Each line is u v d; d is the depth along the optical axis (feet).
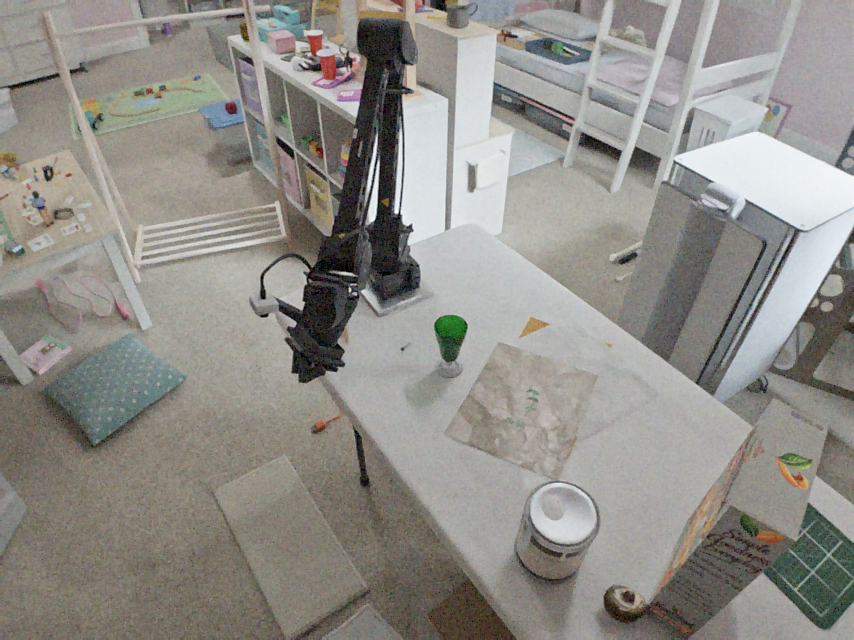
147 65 16.029
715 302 4.831
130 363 6.454
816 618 2.411
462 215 8.350
